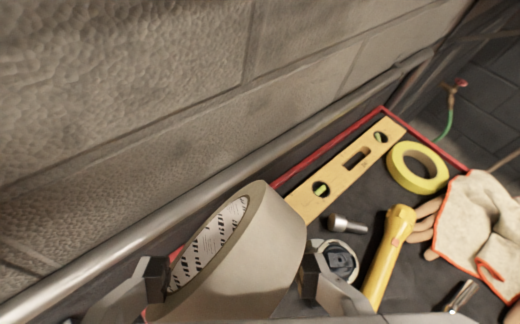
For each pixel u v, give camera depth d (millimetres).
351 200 509
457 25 637
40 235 189
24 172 146
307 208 458
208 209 385
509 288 444
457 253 464
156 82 163
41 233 188
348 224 453
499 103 1613
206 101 209
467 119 1774
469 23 743
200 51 169
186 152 241
